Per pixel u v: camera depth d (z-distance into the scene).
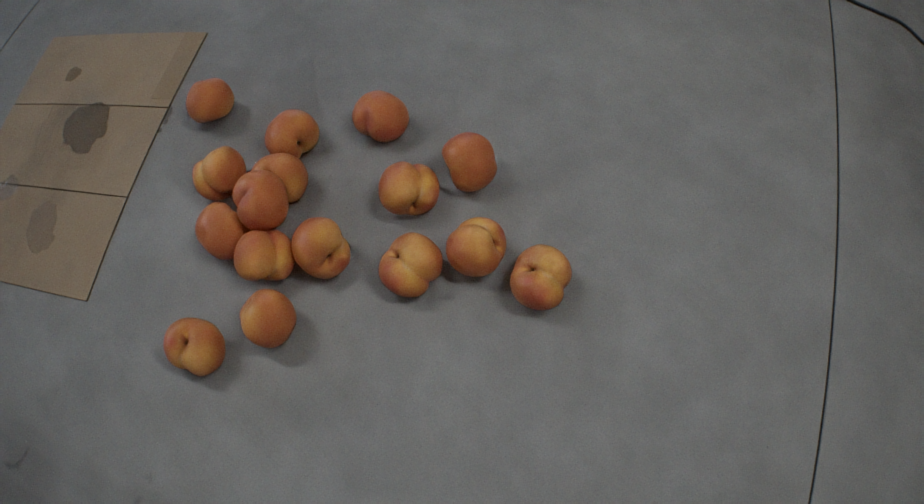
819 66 1.253
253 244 0.966
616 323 1.006
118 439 0.919
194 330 0.920
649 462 0.912
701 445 0.921
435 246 0.990
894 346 0.981
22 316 1.007
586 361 0.980
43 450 0.903
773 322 1.004
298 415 0.943
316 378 0.968
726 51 1.261
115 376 0.964
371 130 1.102
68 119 1.197
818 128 1.178
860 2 1.361
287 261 0.995
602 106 1.191
